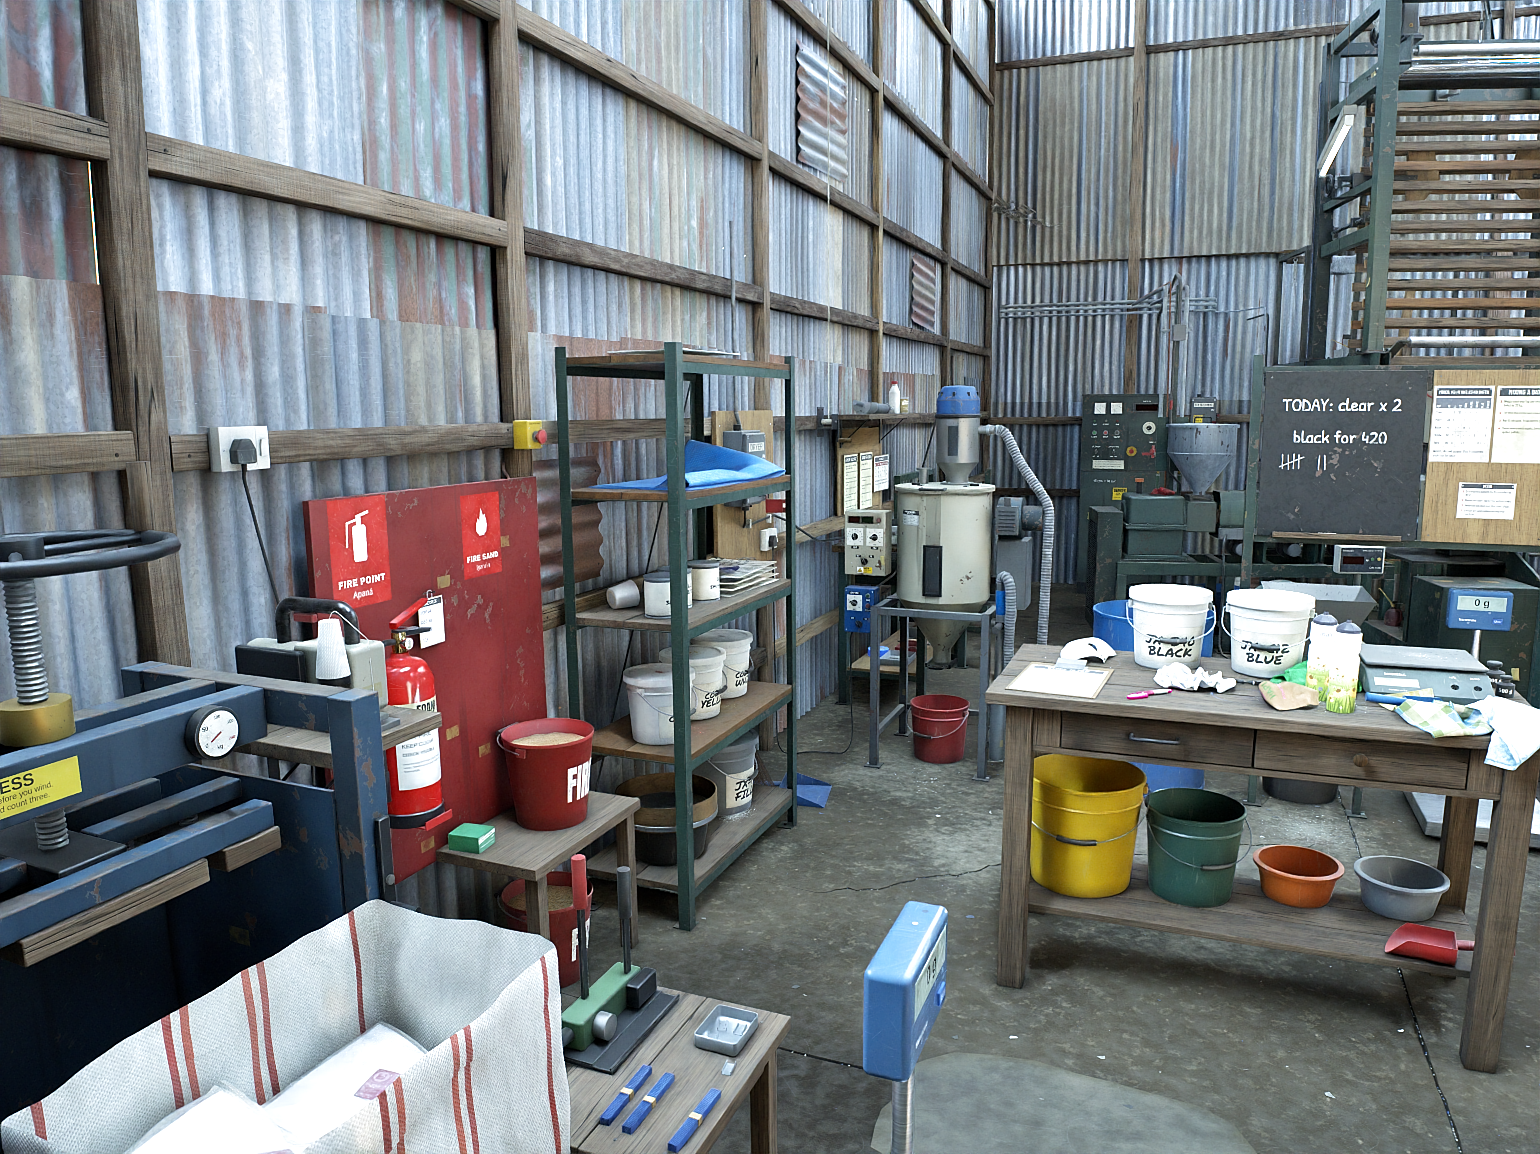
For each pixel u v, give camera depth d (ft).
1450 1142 7.004
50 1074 5.230
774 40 14.980
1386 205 19.063
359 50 7.713
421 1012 5.070
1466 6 24.430
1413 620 17.175
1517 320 20.000
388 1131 3.614
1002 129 29.080
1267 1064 7.973
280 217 7.215
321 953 4.762
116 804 5.244
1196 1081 7.797
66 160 5.790
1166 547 21.703
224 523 6.900
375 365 8.080
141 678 5.641
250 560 7.148
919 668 17.555
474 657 9.037
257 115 6.931
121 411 6.049
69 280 5.843
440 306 8.843
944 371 25.206
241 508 7.058
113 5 5.730
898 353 21.840
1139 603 9.405
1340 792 13.674
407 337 8.448
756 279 14.634
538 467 10.121
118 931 5.577
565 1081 4.724
